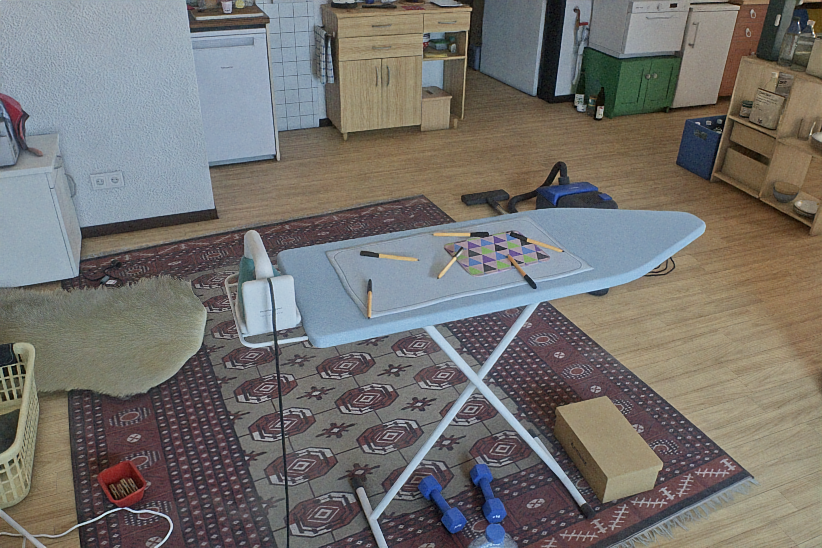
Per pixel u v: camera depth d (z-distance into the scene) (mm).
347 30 4349
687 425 2363
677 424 2367
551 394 2495
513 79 6025
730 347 2772
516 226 1730
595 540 1945
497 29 6078
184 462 2171
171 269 3210
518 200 3931
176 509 2009
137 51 3141
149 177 3456
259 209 3804
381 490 2092
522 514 2023
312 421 2349
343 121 4650
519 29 5781
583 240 1675
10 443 2206
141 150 3374
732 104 4020
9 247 2924
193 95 3335
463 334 2808
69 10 2954
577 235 1697
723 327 2896
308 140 4781
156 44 3157
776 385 2566
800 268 3351
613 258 1599
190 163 3499
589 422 2198
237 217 3712
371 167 4369
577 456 2170
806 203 3800
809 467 2204
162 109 3313
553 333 2826
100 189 3393
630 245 1657
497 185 4159
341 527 1970
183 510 2007
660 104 5433
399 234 1682
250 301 1276
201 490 2074
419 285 1477
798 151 3864
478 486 2106
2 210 2837
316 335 1316
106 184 3384
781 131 3730
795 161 3897
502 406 1837
